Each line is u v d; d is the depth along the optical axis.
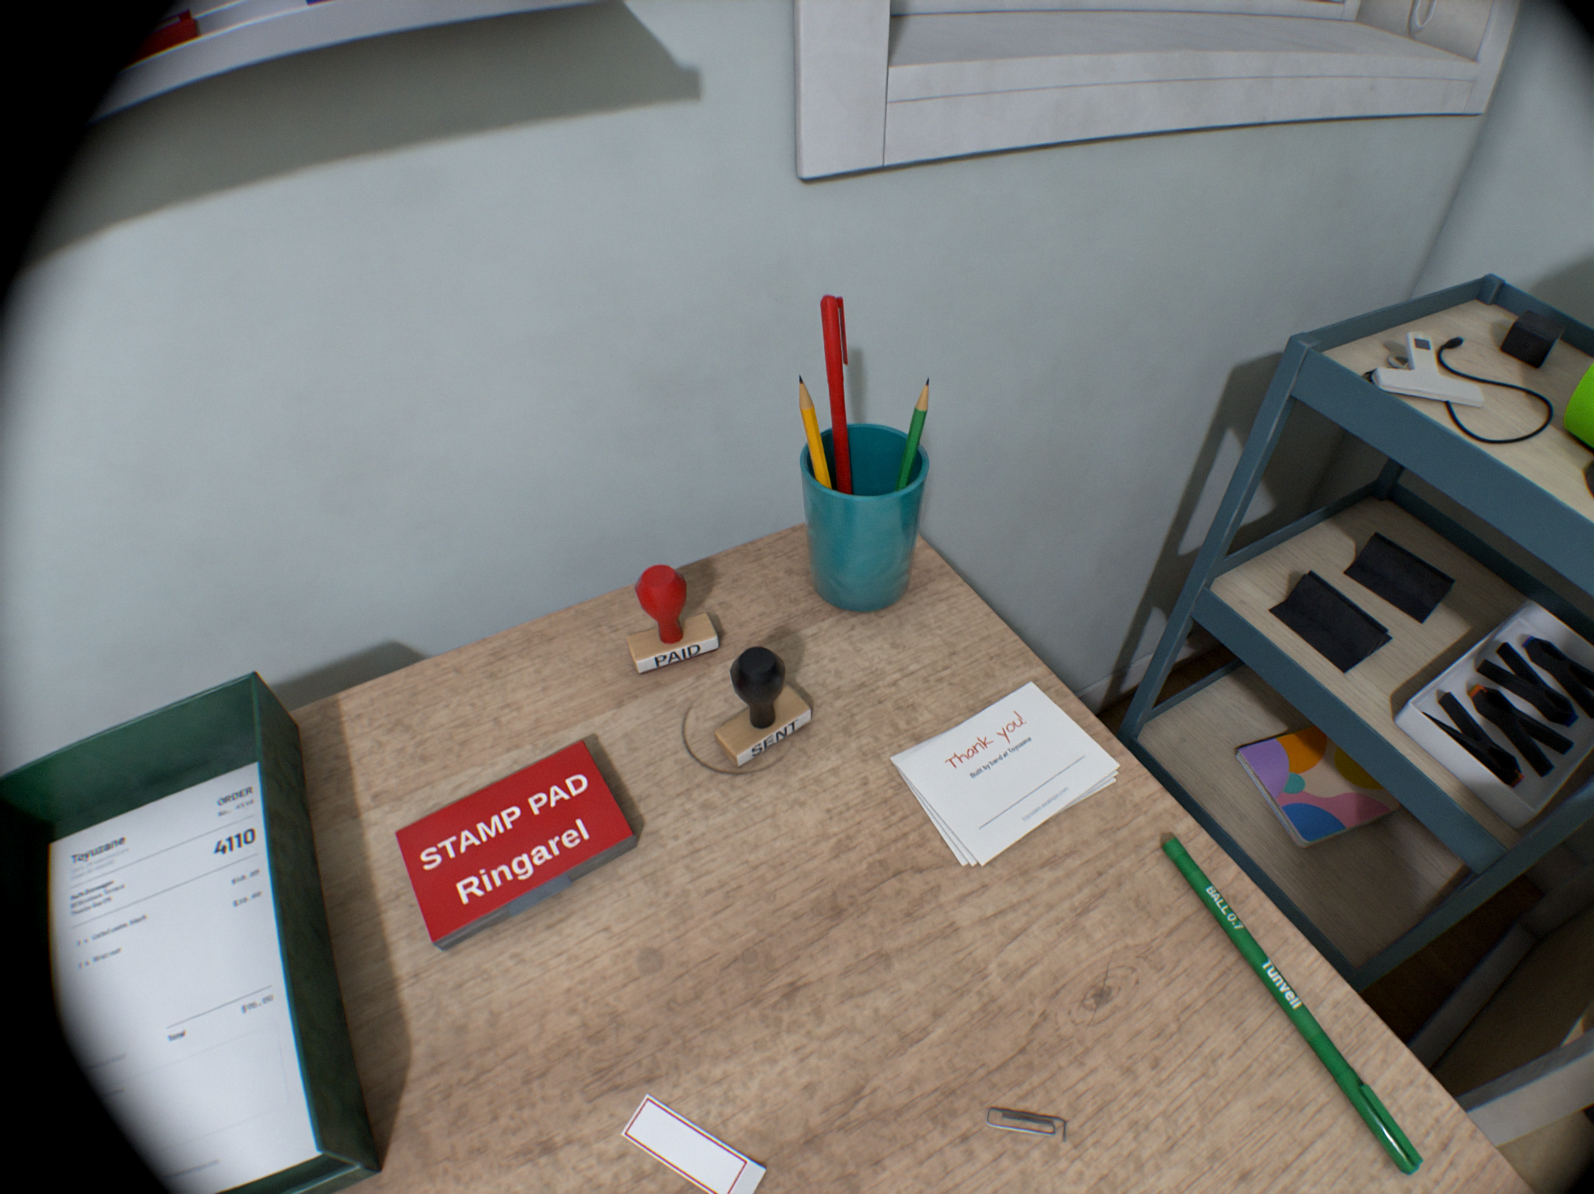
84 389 0.340
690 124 0.430
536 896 0.354
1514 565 0.944
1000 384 0.708
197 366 0.368
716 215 0.474
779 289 0.530
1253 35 0.667
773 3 0.409
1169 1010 0.339
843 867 0.383
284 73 0.313
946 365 0.658
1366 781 1.074
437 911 0.344
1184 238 0.713
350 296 0.392
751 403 0.578
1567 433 0.661
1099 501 0.931
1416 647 0.876
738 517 0.642
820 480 0.441
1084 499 0.910
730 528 0.645
